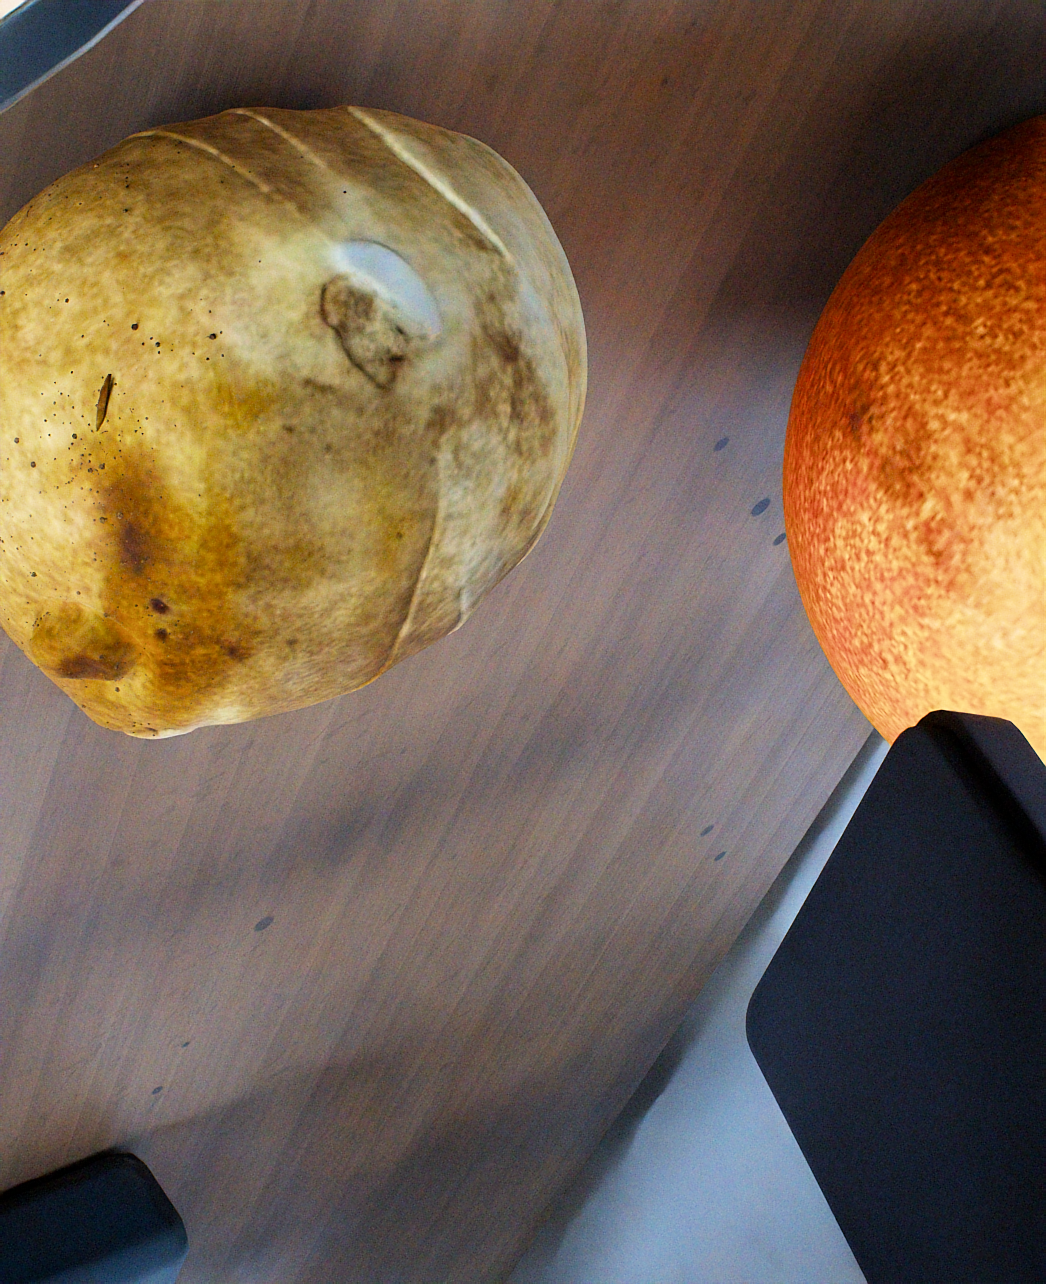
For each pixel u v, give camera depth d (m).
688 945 0.430
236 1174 0.377
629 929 0.404
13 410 0.165
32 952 0.279
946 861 0.152
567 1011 0.416
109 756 0.257
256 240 0.165
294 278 0.164
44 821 0.259
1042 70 0.271
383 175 0.174
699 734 0.358
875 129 0.258
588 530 0.287
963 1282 0.144
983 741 0.154
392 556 0.172
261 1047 0.344
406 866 0.328
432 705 0.296
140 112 0.186
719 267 0.260
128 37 0.179
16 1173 0.324
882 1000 0.156
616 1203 0.535
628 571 0.302
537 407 0.177
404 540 0.171
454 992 0.375
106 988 0.299
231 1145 0.366
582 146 0.227
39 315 0.165
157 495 0.163
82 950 0.287
